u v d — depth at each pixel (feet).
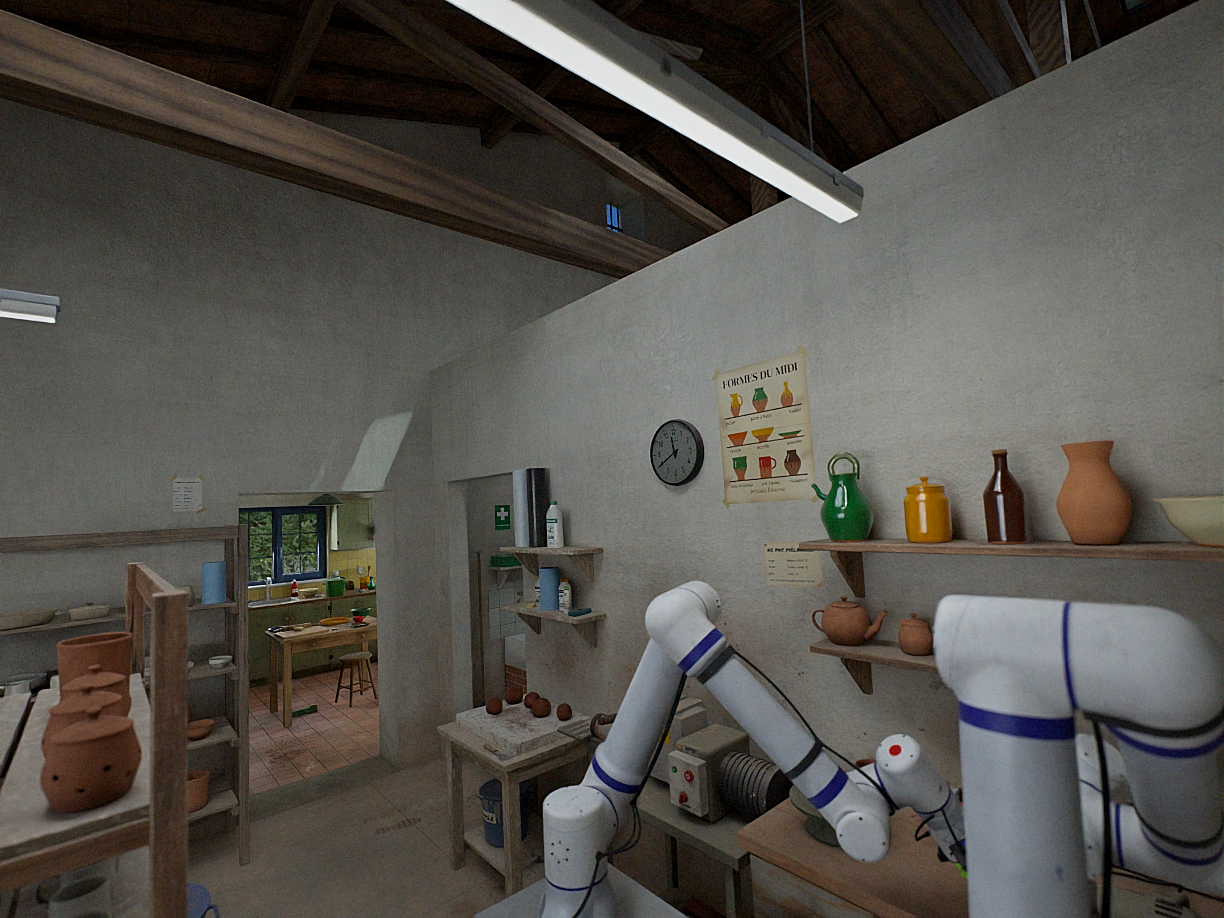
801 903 5.057
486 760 8.938
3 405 10.135
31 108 10.695
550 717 9.939
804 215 7.206
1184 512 4.207
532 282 17.780
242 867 10.365
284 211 13.362
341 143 8.518
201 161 12.377
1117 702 2.258
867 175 6.616
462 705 14.299
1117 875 4.652
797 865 5.039
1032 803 2.366
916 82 7.042
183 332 11.916
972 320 5.806
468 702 14.407
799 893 5.072
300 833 11.397
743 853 5.941
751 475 7.754
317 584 24.985
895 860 4.978
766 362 7.596
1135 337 4.890
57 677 9.285
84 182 11.097
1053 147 5.323
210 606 10.450
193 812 10.174
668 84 3.390
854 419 6.706
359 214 14.487
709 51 14.850
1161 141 4.780
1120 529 4.596
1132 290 4.906
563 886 4.610
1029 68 9.451
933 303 6.079
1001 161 5.630
